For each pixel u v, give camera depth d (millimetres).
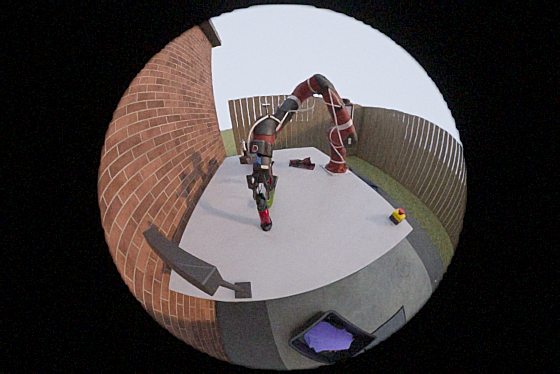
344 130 553
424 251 655
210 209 626
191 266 78
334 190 725
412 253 749
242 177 936
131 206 242
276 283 314
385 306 416
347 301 626
